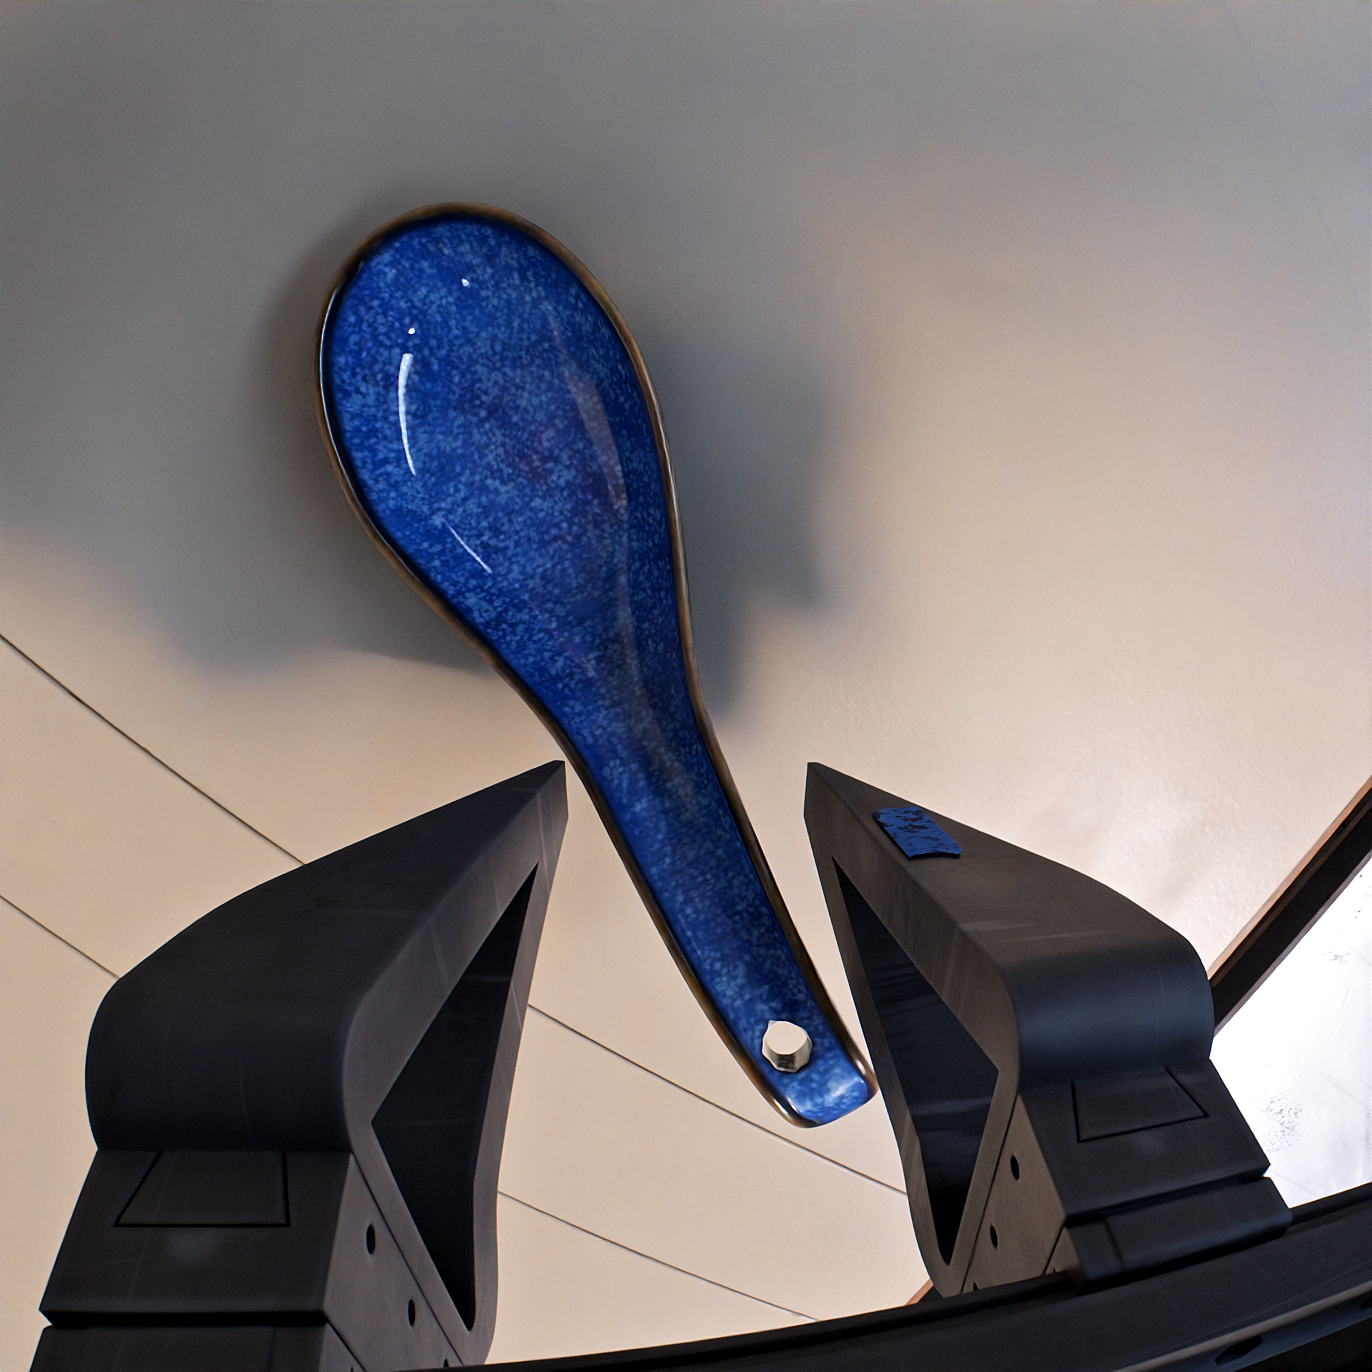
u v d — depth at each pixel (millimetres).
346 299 96
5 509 90
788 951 118
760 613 148
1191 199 155
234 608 111
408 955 61
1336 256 169
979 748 170
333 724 123
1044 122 141
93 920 110
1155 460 167
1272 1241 69
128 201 87
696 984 113
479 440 118
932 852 100
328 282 105
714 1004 113
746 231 129
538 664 121
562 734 116
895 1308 58
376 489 106
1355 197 167
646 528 128
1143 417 164
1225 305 164
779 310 135
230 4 85
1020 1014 73
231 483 106
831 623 153
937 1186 98
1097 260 152
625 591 130
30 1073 108
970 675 166
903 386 146
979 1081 107
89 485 96
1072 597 169
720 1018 113
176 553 105
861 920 117
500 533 122
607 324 111
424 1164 74
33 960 105
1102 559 169
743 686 150
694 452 136
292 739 120
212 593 109
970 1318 59
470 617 115
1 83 72
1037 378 155
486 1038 86
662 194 122
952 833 109
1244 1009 281
